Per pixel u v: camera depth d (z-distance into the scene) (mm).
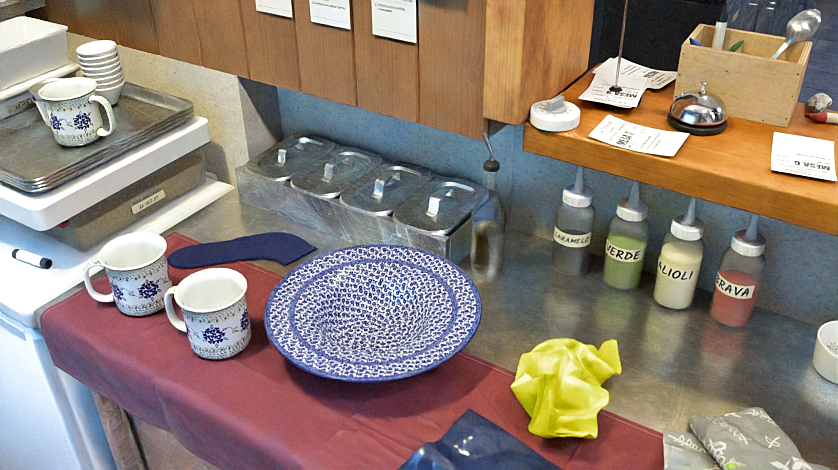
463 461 917
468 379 1037
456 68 1140
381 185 1303
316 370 958
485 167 1126
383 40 1190
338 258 1165
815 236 1062
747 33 1169
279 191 1357
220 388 1026
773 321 1129
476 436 938
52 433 1406
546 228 1315
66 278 1273
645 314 1147
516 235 1329
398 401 1004
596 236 1267
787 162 1013
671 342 1094
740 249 1055
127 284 1112
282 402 1004
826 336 1062
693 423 945
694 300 1173
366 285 1140
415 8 1126
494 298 1185
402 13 1143
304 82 1326
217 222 1376
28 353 1274
